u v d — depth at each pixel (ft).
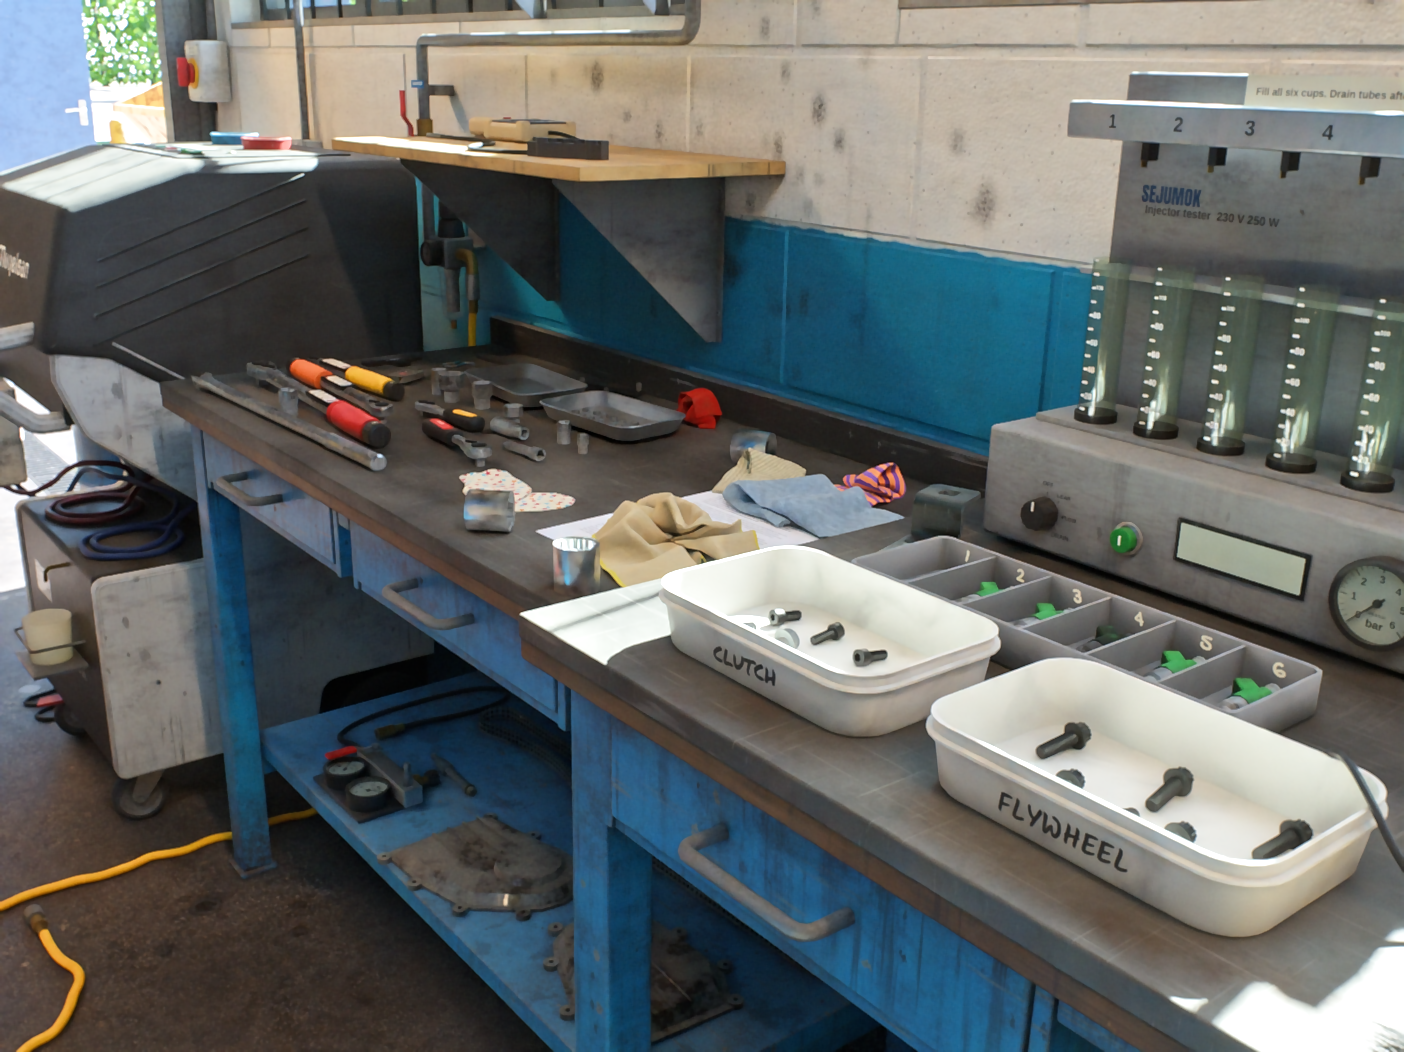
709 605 3.602
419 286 8.132
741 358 6.525
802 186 5.981
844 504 4.963
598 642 3.491
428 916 6.120
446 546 4.680
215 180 7.230
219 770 8.845
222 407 6.464
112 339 7.119
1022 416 5.255
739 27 6.117
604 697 3.394
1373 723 3.137
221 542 7.108
